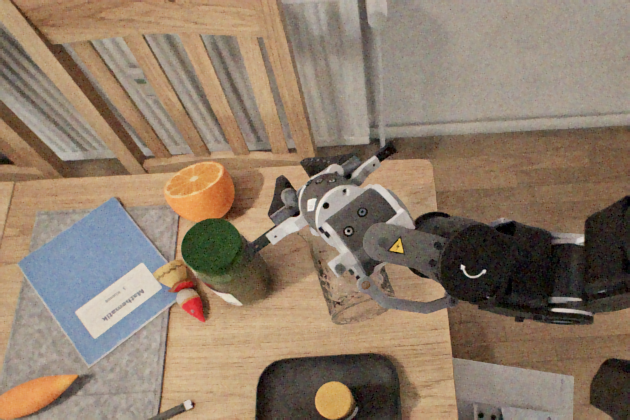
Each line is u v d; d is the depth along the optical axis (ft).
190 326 2.119
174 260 2.048
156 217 2.282
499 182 5.131
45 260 2.196
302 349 2.082
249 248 1.354
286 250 2.238
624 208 0.957
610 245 0.987
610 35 4.141
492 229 1.118
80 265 2.188
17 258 2.230
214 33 2.230
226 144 4.650
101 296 2.138
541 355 4.511
